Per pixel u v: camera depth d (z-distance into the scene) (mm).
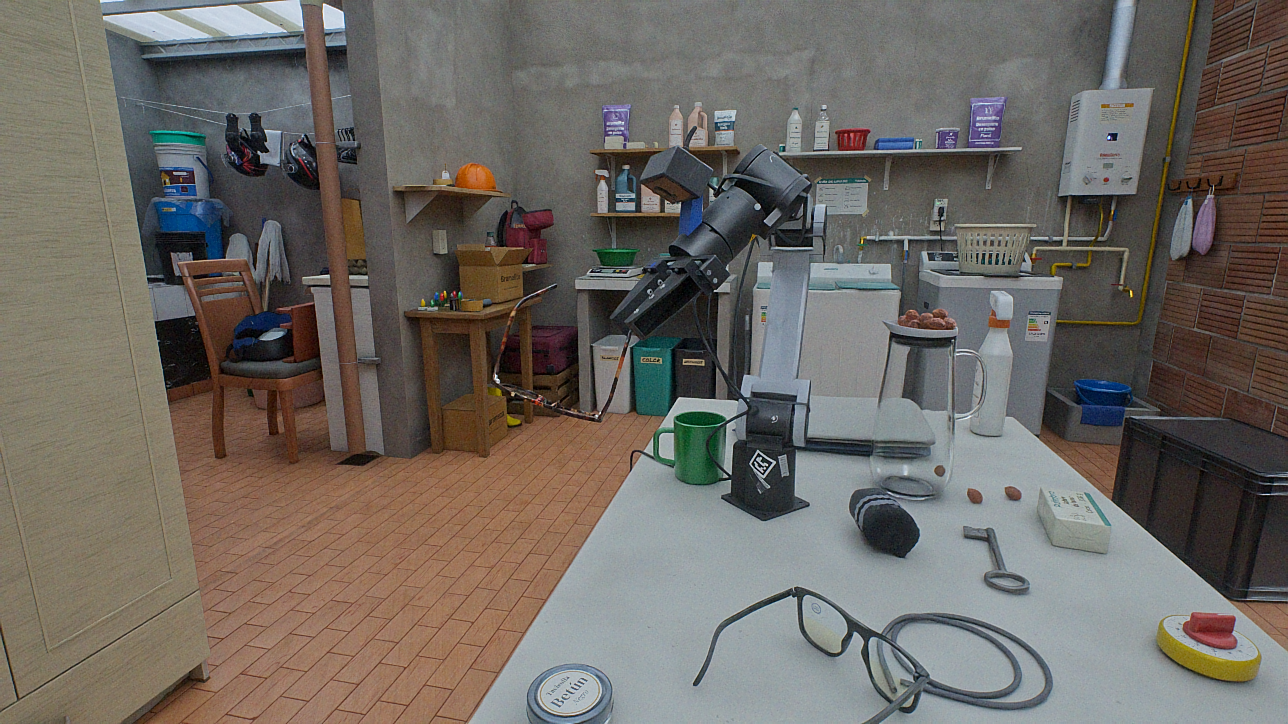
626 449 3326
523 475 2977
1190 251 3231
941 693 528
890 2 3576
